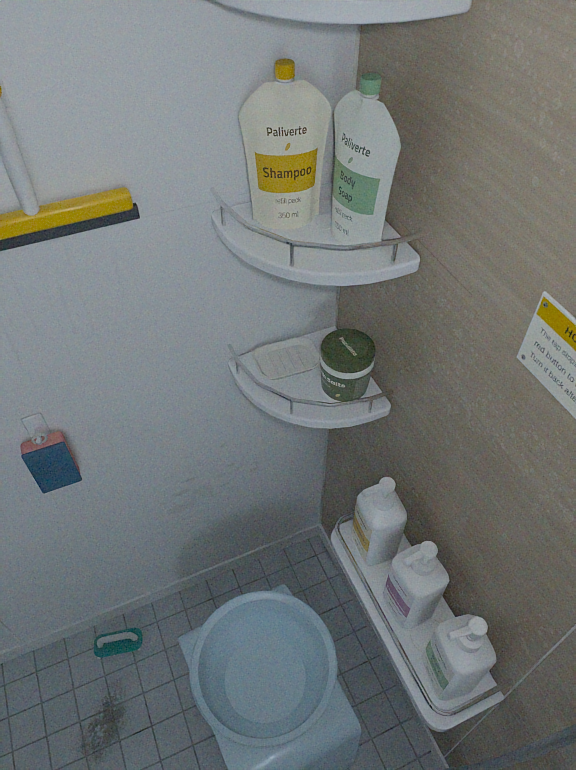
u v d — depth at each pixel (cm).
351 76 76.8
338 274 72.5
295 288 99.0
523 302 60.5
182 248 84.6
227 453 124.2
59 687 143.1
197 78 69.2
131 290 86.1
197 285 90.3
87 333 88.2
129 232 79.5
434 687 89.1
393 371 93.3
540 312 58.1
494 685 91.1
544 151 52.0
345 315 104.1
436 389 82.4
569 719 76.8
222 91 71.4
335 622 153.0
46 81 63.2
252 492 139.3
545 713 82.1
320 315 106.2
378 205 70.6
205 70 68.9
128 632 145.4
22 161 64.9
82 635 150.9
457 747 118.9
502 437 71.3
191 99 70.6
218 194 77.7
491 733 101.2
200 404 109.8
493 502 77.7
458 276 69.5
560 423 60.9
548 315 57.3
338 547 106.0
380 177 67.8
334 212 74.9
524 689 85.5
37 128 66.0
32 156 67.8
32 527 115.1
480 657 80.1
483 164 59.7
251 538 155.4
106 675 144.8
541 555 71.3
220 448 122.0
